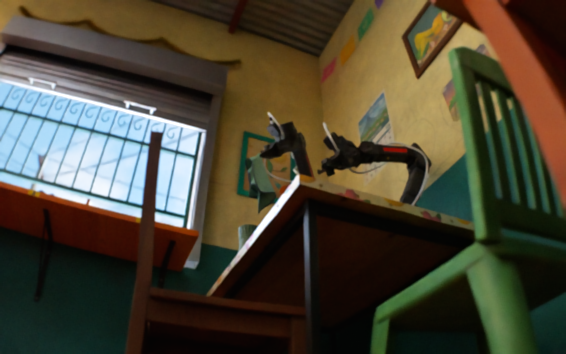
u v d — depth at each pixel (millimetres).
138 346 779
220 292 1577
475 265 623
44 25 2172
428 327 882
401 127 1966
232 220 2194
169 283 1863
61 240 1706
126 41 2367
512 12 512
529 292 742
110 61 2280
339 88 2804
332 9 3006
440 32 1787
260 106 2756
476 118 694
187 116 2365
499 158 693
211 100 2545
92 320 1612
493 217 614
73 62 2279
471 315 831
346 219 1077
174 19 2931
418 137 1813
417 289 747
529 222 652
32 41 2097
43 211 1501
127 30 2672
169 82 2513
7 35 2032
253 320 893
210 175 2294
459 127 1554
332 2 2955
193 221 1999
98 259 1777
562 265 651
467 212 1411
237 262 1357
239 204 2267
